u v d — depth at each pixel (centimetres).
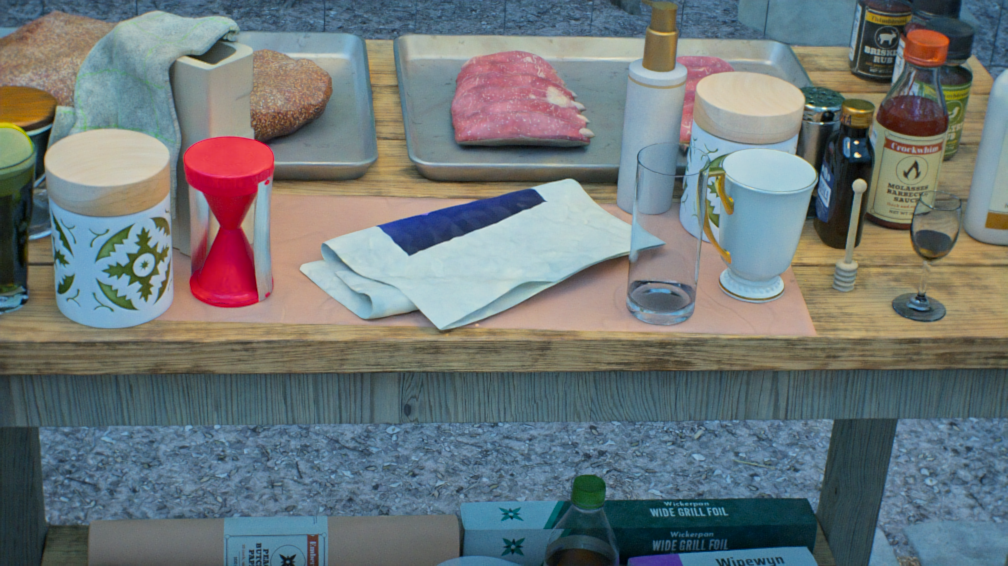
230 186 156.8
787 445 309.3
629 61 215.4
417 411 168.1
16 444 230.2
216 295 163.3
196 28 165.3
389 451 300.8
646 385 169.4
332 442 302.0
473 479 295.6
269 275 164.5
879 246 180.5
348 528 235.5
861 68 214.5
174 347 158.6
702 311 167.7
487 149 193.3
